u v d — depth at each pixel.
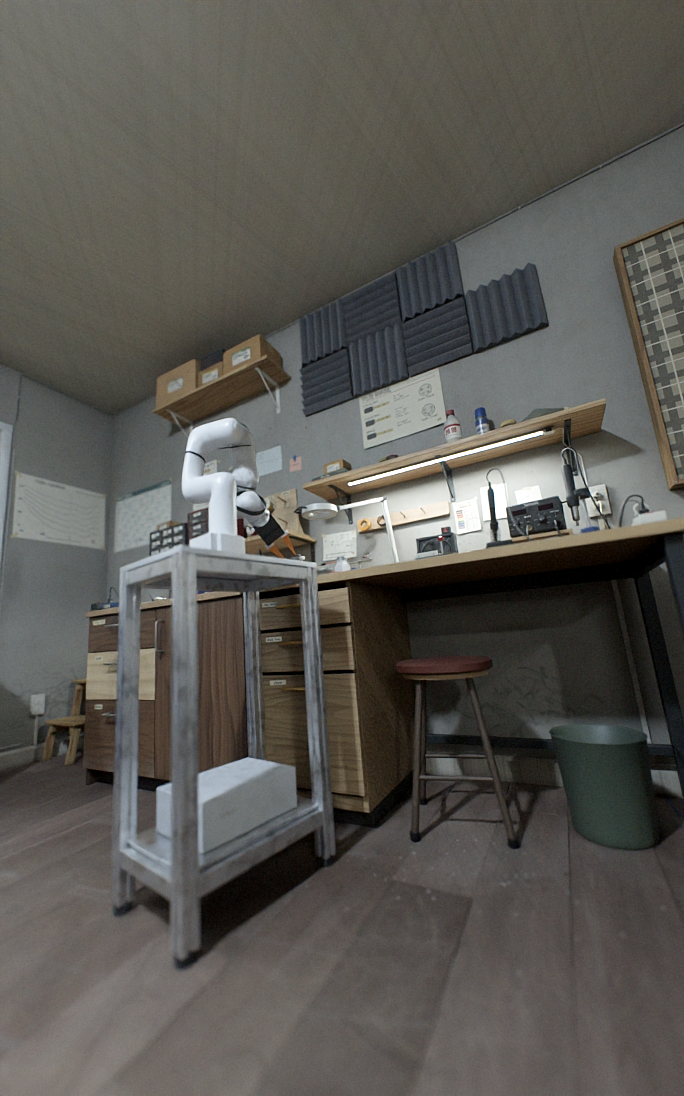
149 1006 0.697
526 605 1.641
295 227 1.905
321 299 2.321
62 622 2.707
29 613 2.547
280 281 2.185
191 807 0.836
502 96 1.488
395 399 2.056
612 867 0.989
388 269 2.161
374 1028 0.629
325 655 1.375
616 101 1.527
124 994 0.726
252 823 0.994
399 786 1.499
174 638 0.901
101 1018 0.681
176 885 0.808
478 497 1.792
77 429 3.012
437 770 1.709
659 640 1.359
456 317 1.937
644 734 1.154
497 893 0.924
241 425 1.346
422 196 1.811
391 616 1.677
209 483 1.211
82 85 1.379
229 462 2.571
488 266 1.916
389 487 2.008
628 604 1.480
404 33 1.314
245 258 2.040
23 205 1.729
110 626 1.899
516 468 1.731
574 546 1.056
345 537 2.088
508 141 1.628
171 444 2.875
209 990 0.722
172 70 1.359
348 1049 0.600
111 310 2.290
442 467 1.756
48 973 0.787
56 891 1.062
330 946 0.803
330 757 1.316
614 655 1.479
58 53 1.301
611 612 1.501
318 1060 0.588
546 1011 0.636
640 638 1.449
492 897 0.912
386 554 1.966
